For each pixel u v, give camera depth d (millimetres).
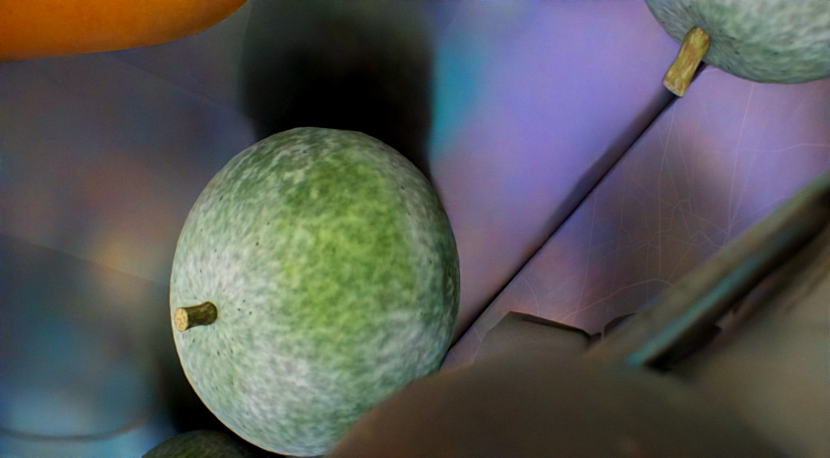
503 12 138
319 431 119
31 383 205
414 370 125
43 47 91
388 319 117
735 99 138
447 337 134
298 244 111
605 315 155
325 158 122
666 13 87
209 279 113
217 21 104
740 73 86
